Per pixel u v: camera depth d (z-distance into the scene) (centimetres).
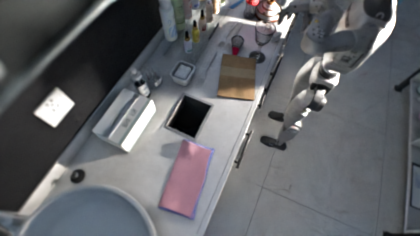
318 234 139.9
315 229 141.2
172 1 79.1
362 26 67.7
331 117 179.7
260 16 105.2
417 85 174.9
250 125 175.0
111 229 62.7
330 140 170.3
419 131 155.6
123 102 76.4
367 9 71.4
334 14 69.0
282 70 201.2
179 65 89.8
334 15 68.9
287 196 150.5
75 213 63.4
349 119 179.1
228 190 151.8
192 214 66.7
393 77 200.4
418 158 146.1
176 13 83.5
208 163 74.2
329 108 183.6
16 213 54.2
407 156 165.2
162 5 73.9
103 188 57.8
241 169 158.7
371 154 165.5
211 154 75.6
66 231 61.7
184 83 86.3
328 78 102.2
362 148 167.6
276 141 164.3
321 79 102.7
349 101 187.2
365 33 65.6
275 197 150.1
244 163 160.8
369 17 70.1
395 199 150.4
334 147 167.7
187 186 70.7
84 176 71.4
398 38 224.6
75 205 62.7
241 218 143.7
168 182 71.3
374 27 66.4
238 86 88.9
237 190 151.9
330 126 175.9
